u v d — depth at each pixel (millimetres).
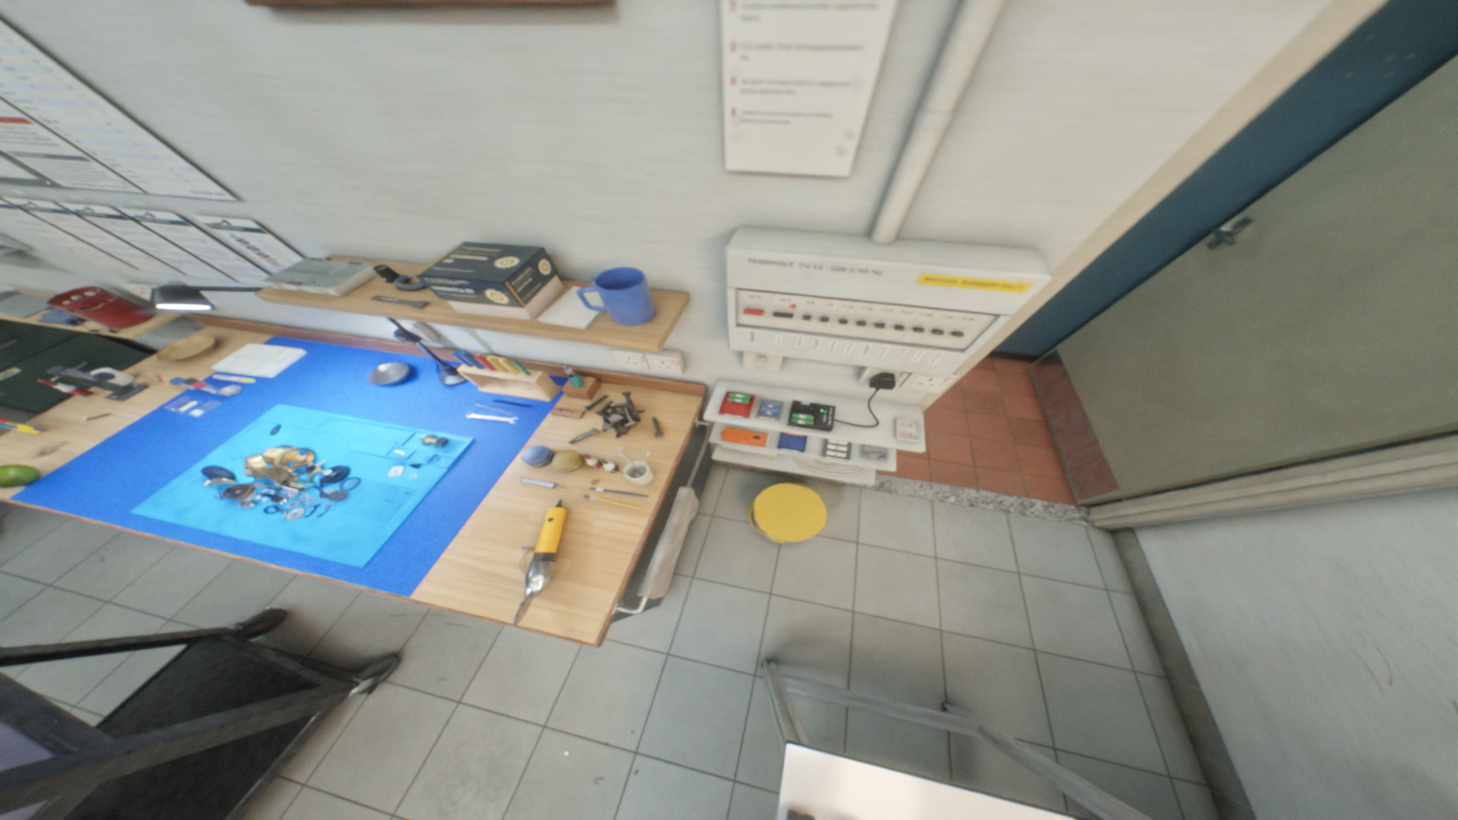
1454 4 819
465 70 421
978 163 408
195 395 1080
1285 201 1106
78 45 481
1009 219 457
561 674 1229
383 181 588
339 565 765
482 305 616
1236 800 982
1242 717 1012
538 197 560
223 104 518
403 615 1347
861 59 341
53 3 440
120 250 937
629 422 967
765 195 488
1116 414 1493
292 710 956
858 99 369
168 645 1105
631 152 470
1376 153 943
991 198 438
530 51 393
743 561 1453
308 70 454
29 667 1261
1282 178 1154
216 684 1082
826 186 463
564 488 873
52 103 561
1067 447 1696
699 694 1190
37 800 611
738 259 504
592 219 578
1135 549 1394
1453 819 704
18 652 846
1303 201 1065
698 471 1366
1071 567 1422
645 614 1339
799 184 467
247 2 386
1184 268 1357
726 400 921
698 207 524
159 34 449
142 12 430
